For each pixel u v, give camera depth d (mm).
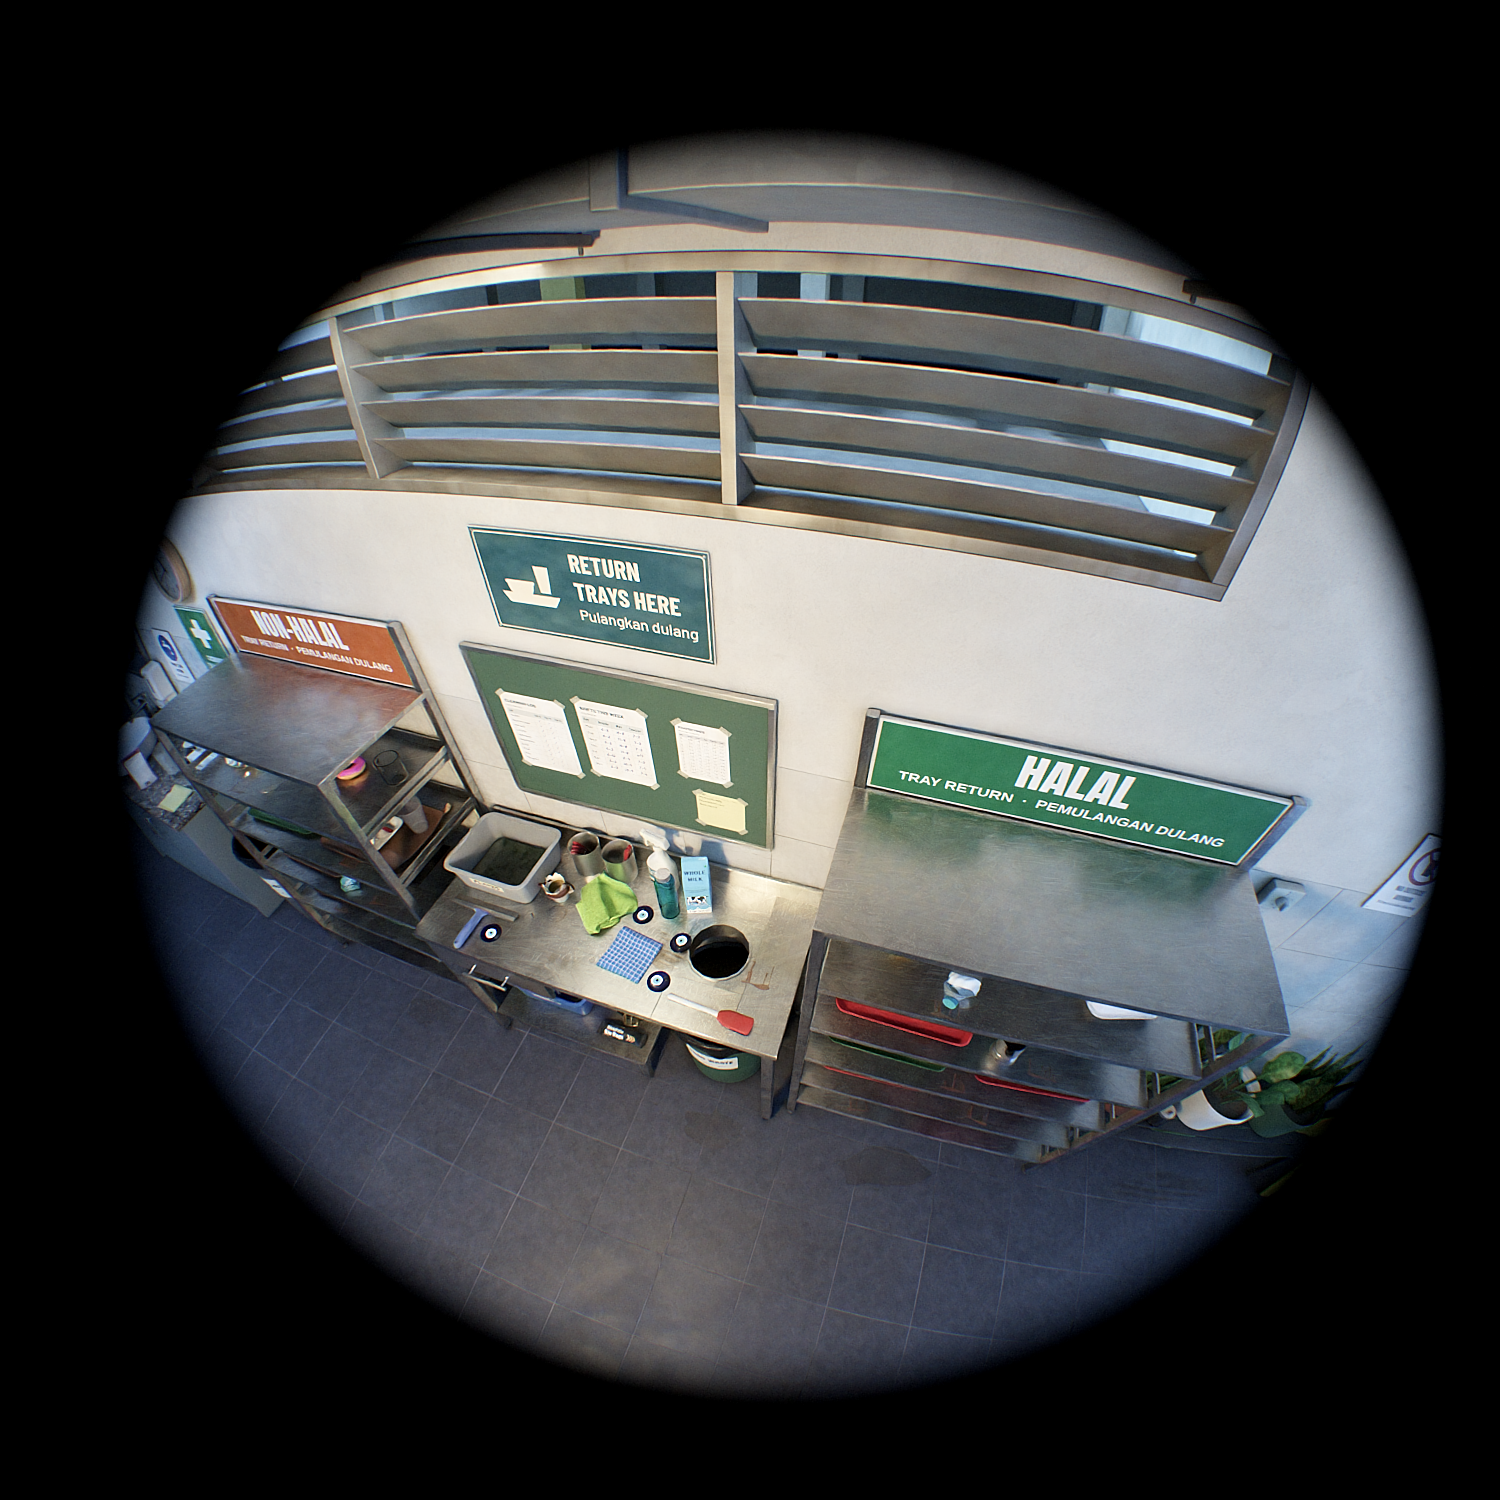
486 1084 2222
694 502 1082
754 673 1327
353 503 1296
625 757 1651
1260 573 868
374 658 1655
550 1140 2084
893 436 950
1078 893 1223
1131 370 786
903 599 1100
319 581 1525
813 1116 2196
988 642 1111
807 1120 2184
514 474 1212
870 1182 2020
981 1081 1635
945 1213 1938
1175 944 1128
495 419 1137
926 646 1156
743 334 892
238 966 2489
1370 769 1025
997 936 1144
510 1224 1852
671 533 1140
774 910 1898
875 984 1351
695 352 905
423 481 1204
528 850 2016
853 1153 2096
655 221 651
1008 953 1116
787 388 966
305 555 1467
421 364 1036
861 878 1240
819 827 1648
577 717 1590
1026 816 1362
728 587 1190
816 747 1434
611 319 926
